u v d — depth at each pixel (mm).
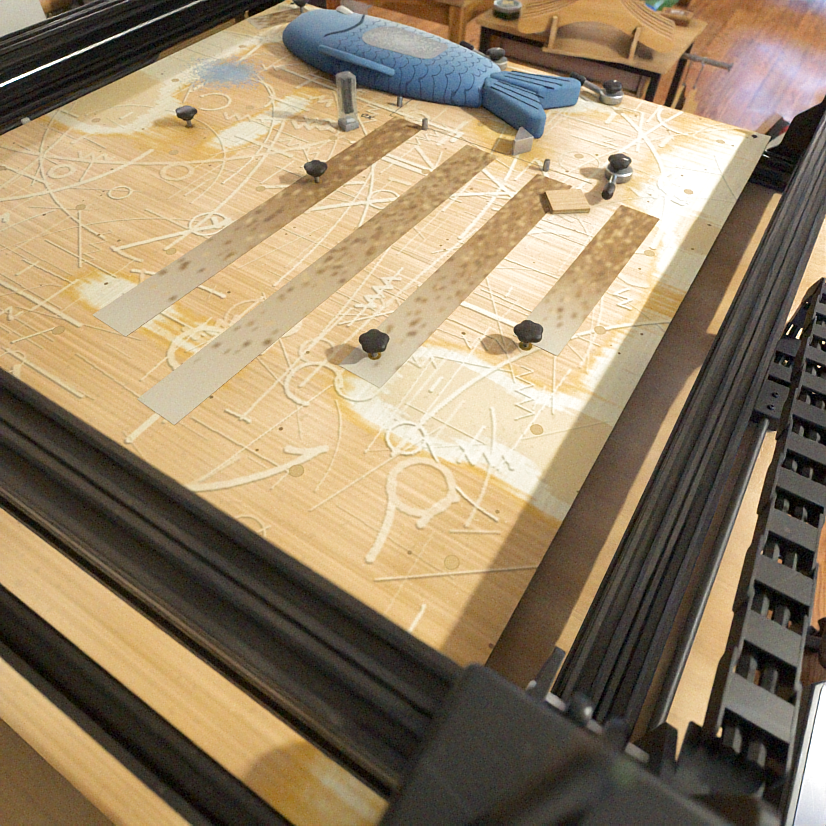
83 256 658
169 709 388
